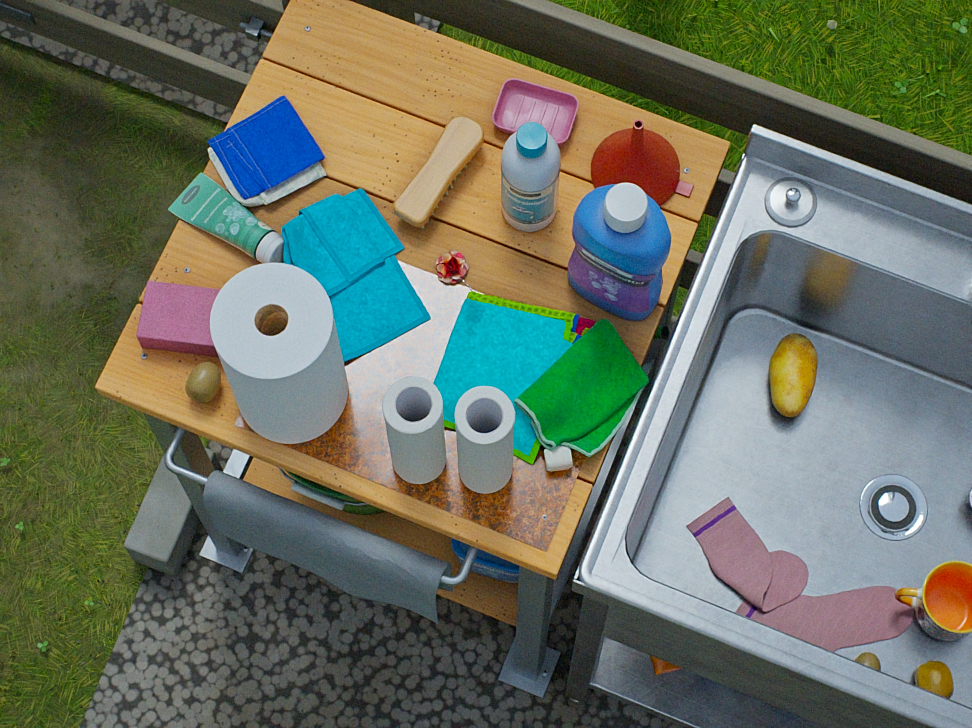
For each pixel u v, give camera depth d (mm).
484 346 2331
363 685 3084
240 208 2401
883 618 2476
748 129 2636
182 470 2356
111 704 3071
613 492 2300
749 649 2237
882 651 2463
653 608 2252
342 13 2526
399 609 3127
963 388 2585
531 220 2380
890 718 2249
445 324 2375
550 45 2645
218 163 2447
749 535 2511
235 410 2336
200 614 3122
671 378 2352
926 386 2587
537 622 2685
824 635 2467
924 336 2510
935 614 2473
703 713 2874
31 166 3396
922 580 2495
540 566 2273
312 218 2404
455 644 3108
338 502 2727
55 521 3175
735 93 2562
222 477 2354
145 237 3351
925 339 2516
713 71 2545
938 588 2484
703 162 2455
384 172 2447
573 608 3129
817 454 2553
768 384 2586
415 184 2395
